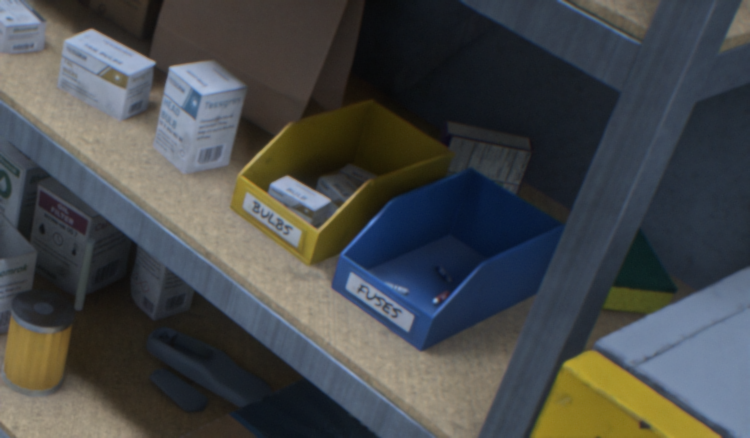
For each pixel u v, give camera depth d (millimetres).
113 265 1961
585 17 1007
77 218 1882
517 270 1336
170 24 1599
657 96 983
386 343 1303
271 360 1907
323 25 1482
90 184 1471
